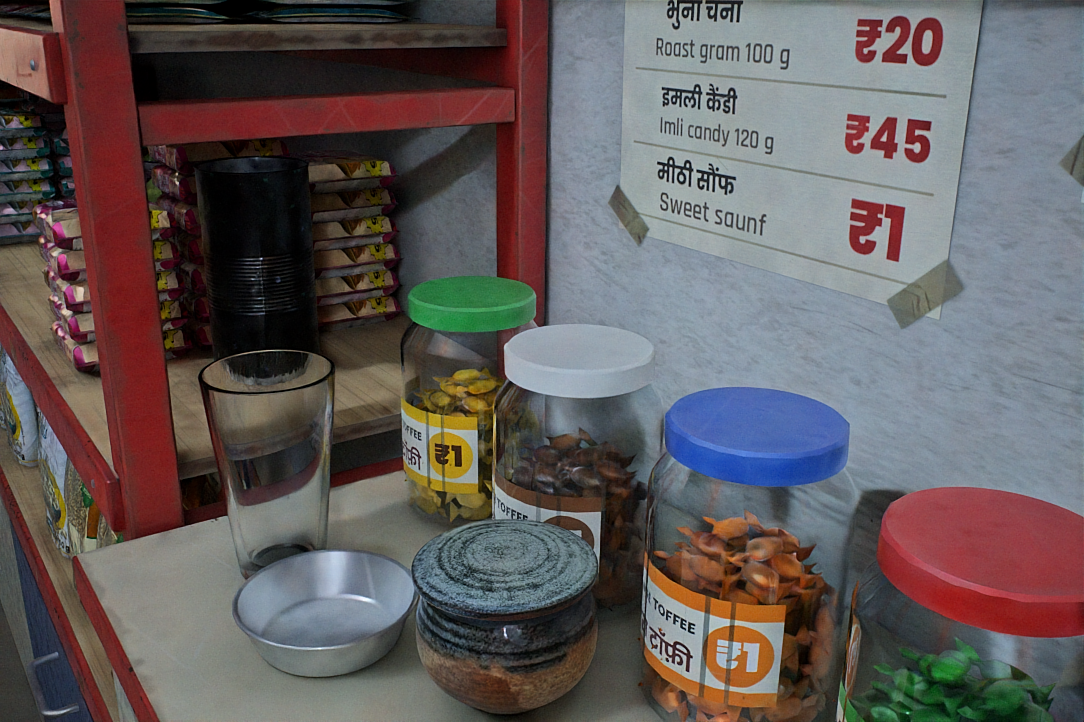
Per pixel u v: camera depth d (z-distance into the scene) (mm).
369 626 667
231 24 900
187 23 888
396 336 1116
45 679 1533
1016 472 581
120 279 725
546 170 910
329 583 697
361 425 890
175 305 1023
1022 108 541
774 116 679
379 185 1111
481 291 782
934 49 575
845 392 673
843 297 661
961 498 464
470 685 558
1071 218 529
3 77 842
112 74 685
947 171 582
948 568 406
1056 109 526
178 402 929
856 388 665
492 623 551
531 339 674
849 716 454
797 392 709
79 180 708
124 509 789
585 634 573
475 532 608
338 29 796
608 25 805
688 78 739
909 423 636
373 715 589
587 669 631
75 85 675
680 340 801
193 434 862
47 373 998
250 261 922
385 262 1133
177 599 700
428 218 1109
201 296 1043
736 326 747
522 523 621
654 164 788
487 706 565
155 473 778
